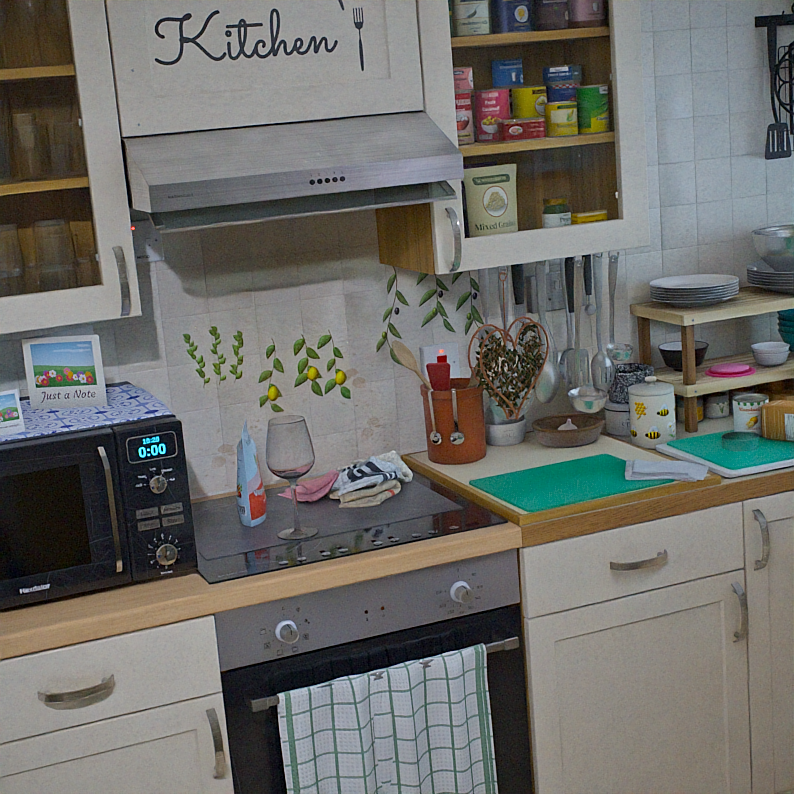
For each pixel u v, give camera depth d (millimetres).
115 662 2440
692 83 3392
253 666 2567
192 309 3019
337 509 2894
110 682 2423
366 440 3222
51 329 2913
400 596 2649
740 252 3523
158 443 2505
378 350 3196
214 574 2565
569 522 2741
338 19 2718
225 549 2697
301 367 3133
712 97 3420
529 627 2746
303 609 2578
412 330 3222
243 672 2553
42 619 2424
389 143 2685
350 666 2633
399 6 2755
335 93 2735
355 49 2741
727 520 2884
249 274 3054
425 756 2665
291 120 2710
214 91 2650
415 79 2792
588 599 2787
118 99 2583
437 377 3047
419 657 2685
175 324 3010
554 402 3392
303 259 3095
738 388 3457
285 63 2693
